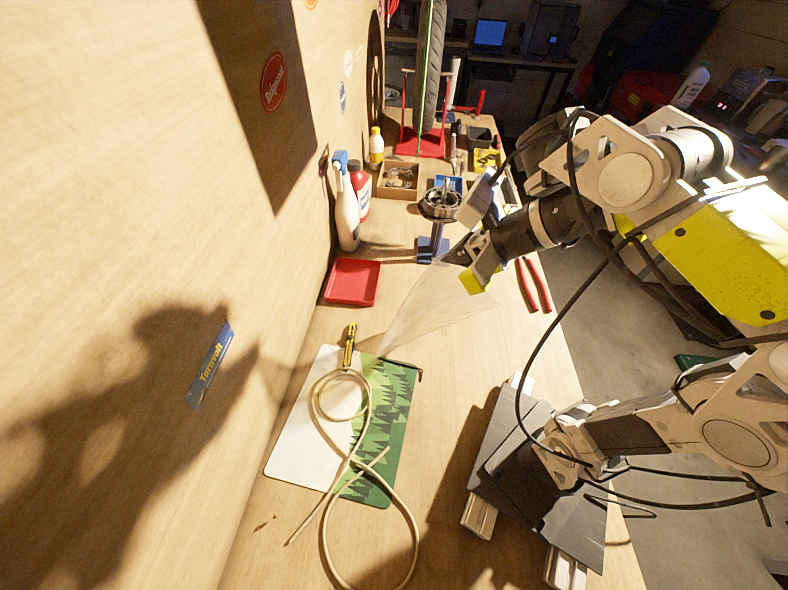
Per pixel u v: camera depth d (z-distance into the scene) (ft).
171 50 0.801
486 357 2.083
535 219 0.949
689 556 3.704
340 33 2.282
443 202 2.324
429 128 3.755
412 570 1.339
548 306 2.363
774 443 0.564
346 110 2.672
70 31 0.574
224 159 1.060
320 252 2.295
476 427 1.772
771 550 3.787
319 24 1.838
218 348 1.125
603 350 5.600
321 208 2.217
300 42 1.593
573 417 1.180
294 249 1.775
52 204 0.571
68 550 0.660
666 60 7.677
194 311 0.981
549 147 0.810
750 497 0.740
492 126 4.880
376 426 1.740
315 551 1.377
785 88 5.188
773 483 0.612
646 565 3.627
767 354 0.534
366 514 1.475
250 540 1.390
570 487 1.199
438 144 4.217
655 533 3.835
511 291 2.505
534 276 2.637
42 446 0.592
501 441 1.588
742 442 0.607
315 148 1.971
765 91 5.243
